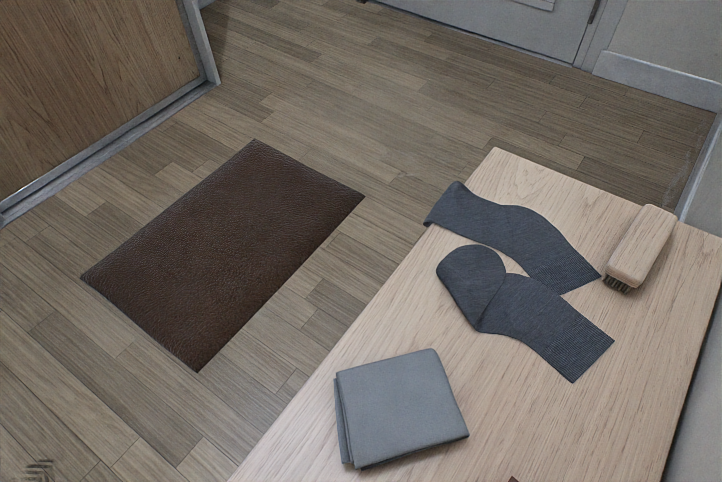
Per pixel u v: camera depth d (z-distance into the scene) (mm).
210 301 1111
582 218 663
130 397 988
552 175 715
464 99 1580
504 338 554
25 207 1310
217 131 1502
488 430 492
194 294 1124
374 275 1160
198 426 949
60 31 1213
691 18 1393
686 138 1439
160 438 937
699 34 1407
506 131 1477
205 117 1546
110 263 1184
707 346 579
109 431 948
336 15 1931
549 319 564
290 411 507
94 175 1390
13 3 1109
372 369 511
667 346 545
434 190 1330
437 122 1510
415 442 465
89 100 1352
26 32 1154
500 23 1729
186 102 1587
